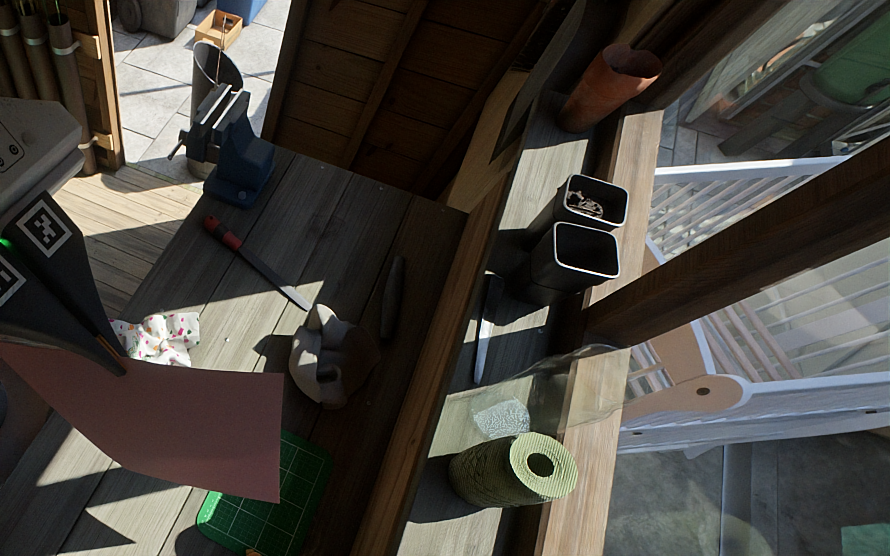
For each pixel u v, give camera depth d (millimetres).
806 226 264
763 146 2157
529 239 454
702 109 2122
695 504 1476
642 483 1503
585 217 401
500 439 325
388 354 662
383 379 646
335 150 1518
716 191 2038
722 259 300
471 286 601
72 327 167
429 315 690
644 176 474
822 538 1434
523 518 354
